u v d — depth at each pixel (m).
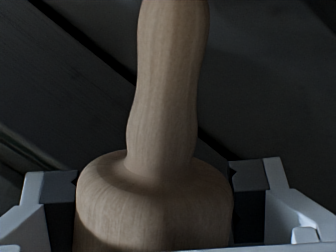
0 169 0.549
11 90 0.522
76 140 0.552
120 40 0.580
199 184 0.189
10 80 0.523
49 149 0.534
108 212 0.180
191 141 0.187
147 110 0.182
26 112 0.527
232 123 0.634
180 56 0.177
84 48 0.575
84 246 0.189
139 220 0.178
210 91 0.603
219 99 0.609
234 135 0.649
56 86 0.549
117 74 0.592
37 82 0.538
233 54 0.554
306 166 0.657
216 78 0.585
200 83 0.598
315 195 0.696
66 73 0.558
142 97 0.183
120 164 0.194
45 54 0.548
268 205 0.194
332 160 0.637
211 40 0.547
